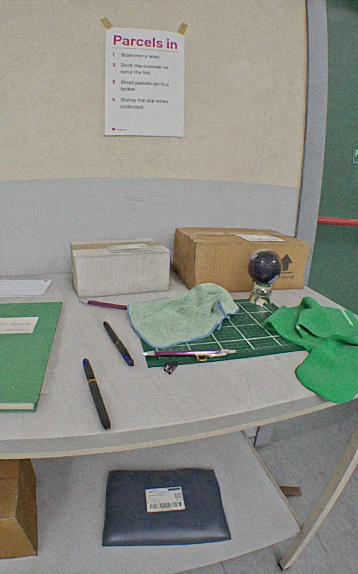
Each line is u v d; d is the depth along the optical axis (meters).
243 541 0.668
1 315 0.530
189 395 0.379
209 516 0.702
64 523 0.701
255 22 0.723
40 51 0.637
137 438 0.327
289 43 0.764
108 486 0.805
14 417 0.320
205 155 0.831
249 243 0.692
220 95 0.782
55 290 0.703
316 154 0.890
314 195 0.935
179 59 0.722
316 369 0.425
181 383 0.402
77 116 0.719
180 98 0.760
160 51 0.704
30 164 0.731
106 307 0.625
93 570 0.580
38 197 0.764
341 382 0.392
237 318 0.586
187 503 0.741
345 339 0.471
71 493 0.800
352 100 1.081
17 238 0.784
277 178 0.903
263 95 0.806
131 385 0.394
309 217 0.957
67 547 0.633
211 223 0.902
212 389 0.391
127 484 0.797
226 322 0.569
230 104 0.796
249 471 0.901
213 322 0.527
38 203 0.769
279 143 0.867
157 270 0.700
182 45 0.709
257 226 0.940
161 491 0.777
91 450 0.363
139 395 0.376
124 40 0.673
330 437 1.313
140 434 0.326
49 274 0.813
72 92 0.695
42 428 0.309
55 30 0.625
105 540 0.640
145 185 0.822
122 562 0.610
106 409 0.348
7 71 0.634
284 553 0.801
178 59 0.721
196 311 0.557
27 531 0.567
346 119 1.104
